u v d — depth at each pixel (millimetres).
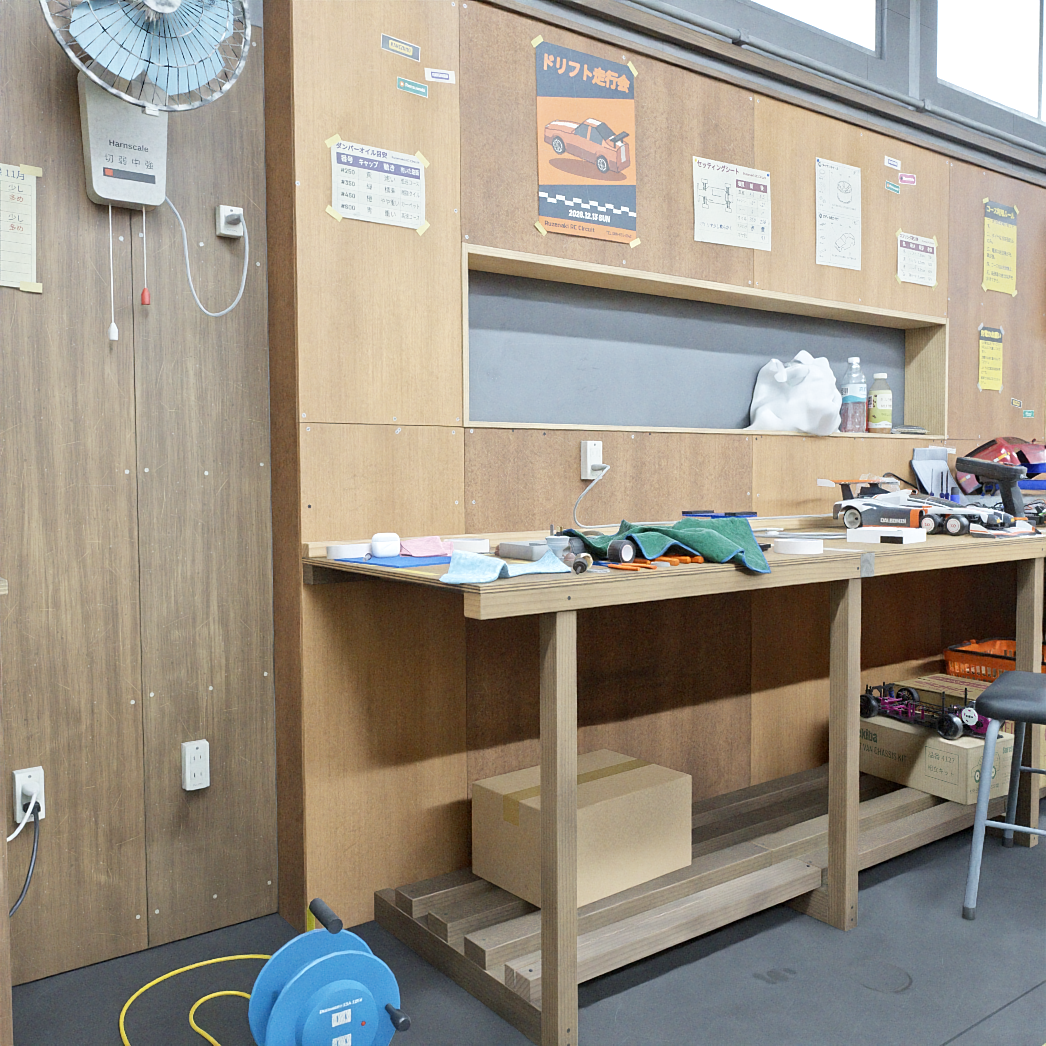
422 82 2038
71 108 1785
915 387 3296
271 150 1970
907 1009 1690
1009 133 3678
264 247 2006
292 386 1926
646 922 1802
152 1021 1668
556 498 2284
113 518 1852
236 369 1980
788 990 1754
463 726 2154
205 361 1943
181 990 1767
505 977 1657
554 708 1523
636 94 2386
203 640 1960
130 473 1867
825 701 2904
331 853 1978
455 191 2094
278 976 1470
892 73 3237
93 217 1813
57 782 1810
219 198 1948
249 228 1986
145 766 1902
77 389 1807
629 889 1946
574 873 1549
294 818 1987
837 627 1967
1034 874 2249
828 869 2003
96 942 1860
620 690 2423
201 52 1712
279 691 2028
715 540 1733
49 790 1803
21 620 1766
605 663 2391
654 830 1990
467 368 2122
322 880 1968
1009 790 2398
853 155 2892
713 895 1915
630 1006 1705
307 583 1902
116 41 1595
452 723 2137
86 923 1849
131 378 1862
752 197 2639
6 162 1726
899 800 2459
